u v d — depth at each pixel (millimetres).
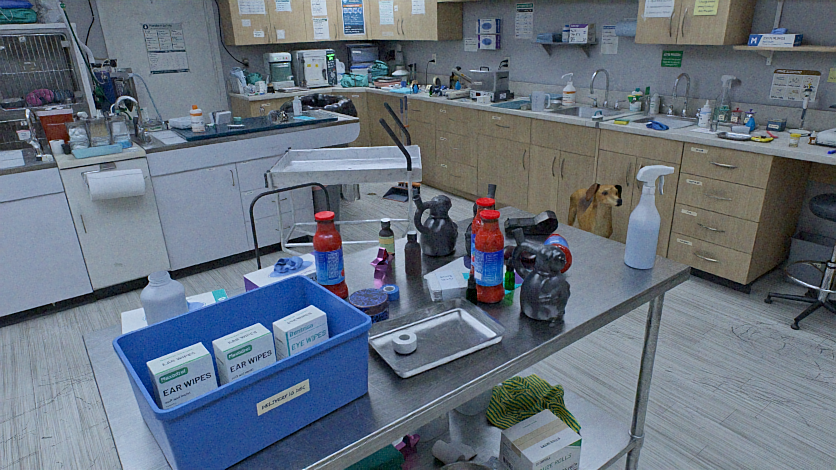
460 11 5363
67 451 2206
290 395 955
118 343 994
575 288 1488
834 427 2209
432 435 1842
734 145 3018
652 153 3453
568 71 4551
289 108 4660
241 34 5603
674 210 3428
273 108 5742
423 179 5650
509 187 4577
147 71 5538
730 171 3094
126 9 5280
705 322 2982
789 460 2054
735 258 3192
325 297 1155
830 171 3204
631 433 1840
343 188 3534
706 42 3302
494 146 4601
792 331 2875
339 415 1035
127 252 3379
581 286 1498
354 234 4369
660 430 2221
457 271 1518
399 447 1741
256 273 1485
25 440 2272
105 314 3258
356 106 6102
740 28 3297
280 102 5769
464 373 1146
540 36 4507
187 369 983
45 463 2148
